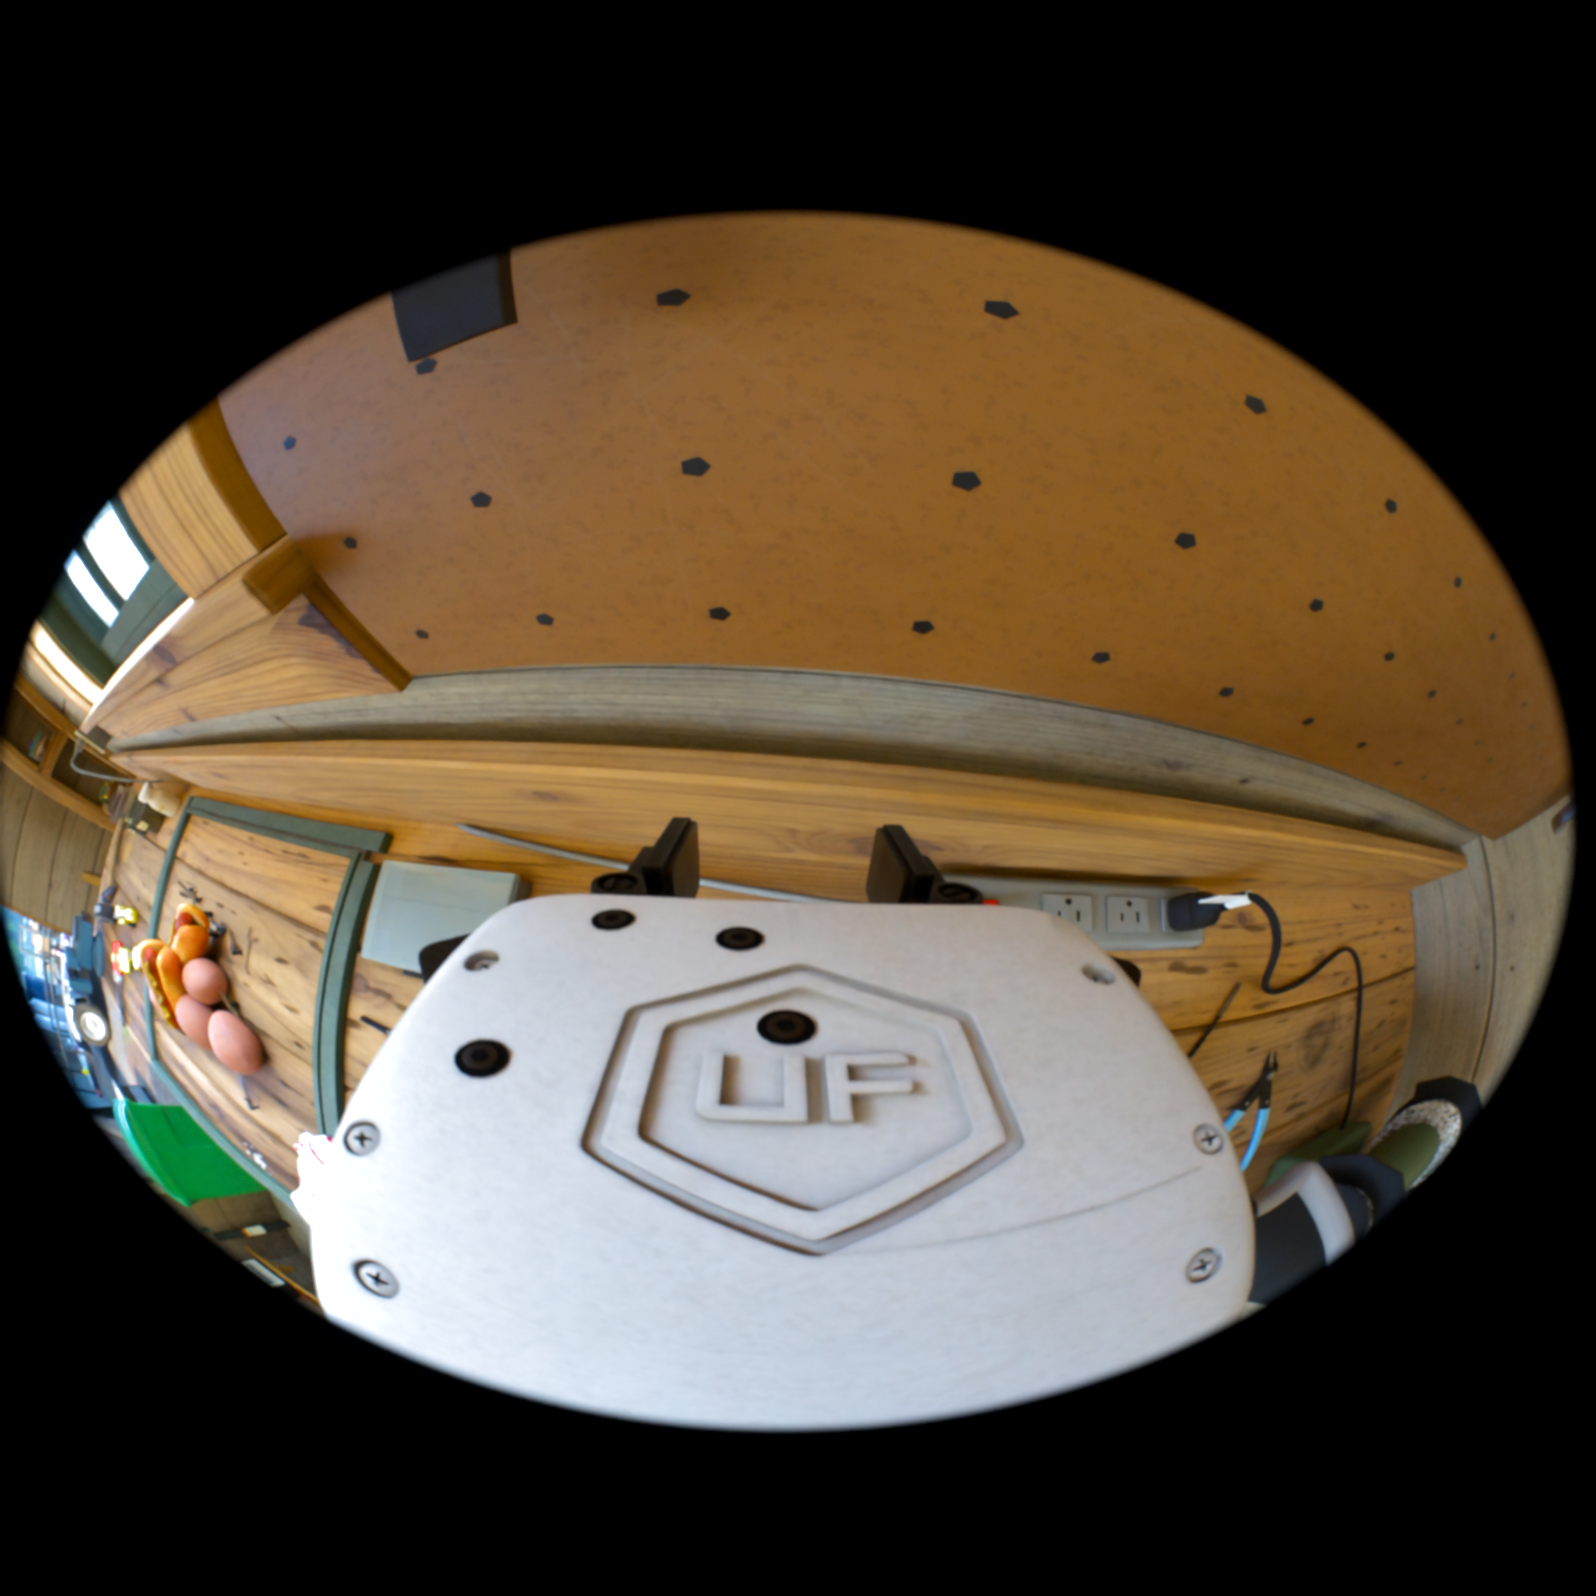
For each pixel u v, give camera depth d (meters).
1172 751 0.174
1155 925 0.234
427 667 0.137
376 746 0.199
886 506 0.072
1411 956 0.203
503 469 0.059
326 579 0.082
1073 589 0.084
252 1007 0.219
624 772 0.187
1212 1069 0.205
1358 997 0.201
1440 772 0.079
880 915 0.070
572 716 0.209
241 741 0.256
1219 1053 0.211
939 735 0.197
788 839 0.251
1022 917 0.070
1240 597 0.067
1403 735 0.078
